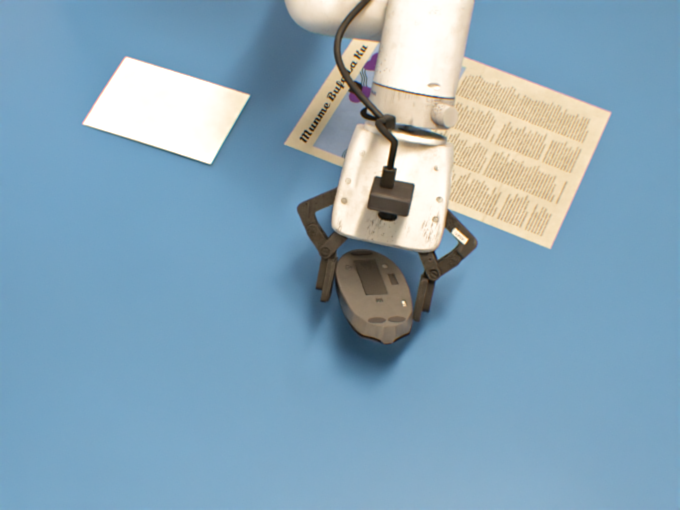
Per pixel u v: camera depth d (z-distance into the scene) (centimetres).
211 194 141.9
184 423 125.8
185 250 137.4
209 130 146.5
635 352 133.2
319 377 129.6
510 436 126.9
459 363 131.4
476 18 159.8
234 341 131.4
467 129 149.2
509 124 150.0
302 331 132.5
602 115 151.7
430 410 128.1
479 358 131.9
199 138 145.7
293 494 122.2
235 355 130.5
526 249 140.0
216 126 146.9
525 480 124.3
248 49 154.5
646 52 158.3
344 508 121.6
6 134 145.2
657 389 130.8
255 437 125.4
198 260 136.8
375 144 123.3
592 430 127.7
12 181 141.4
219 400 127.5
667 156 148.8
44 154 143.8
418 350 132.0
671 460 126.2
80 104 148.3
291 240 138.9
